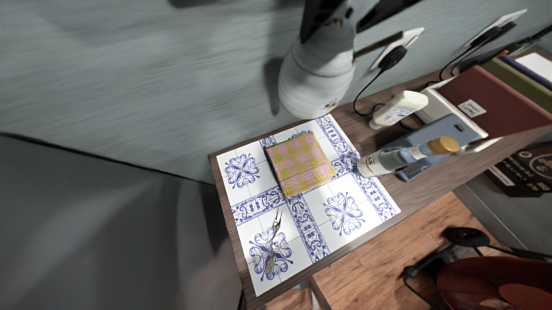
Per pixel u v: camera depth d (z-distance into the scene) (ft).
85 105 0.566
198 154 1.338
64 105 0.536
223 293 1.557
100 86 0.529
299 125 1.554
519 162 2.807
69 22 0.373
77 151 0.747
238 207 1.199
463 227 3.429
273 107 1.143
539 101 1.121
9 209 0.475
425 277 3.218
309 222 1.163
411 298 3.064
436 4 0.861
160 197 1.177
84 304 0.556
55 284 0.507
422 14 0.889
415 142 1.116
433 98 1.441
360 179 1.320
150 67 0.541
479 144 1.359
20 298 0.435
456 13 1.023
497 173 3.073
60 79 0.466
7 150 0.516
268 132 1.521
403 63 1.394
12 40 0.362
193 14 0.457
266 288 0.988
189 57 0.565
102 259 0.661
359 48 0.932
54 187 0.597
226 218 1.167
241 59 0.663
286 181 1.252
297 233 1.129
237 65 0.682
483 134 1.237
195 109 0.822
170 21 0.450
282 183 1.234
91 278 0.602
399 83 1.874
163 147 1.020
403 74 1.650
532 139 1.549
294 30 0.642
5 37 0.354
